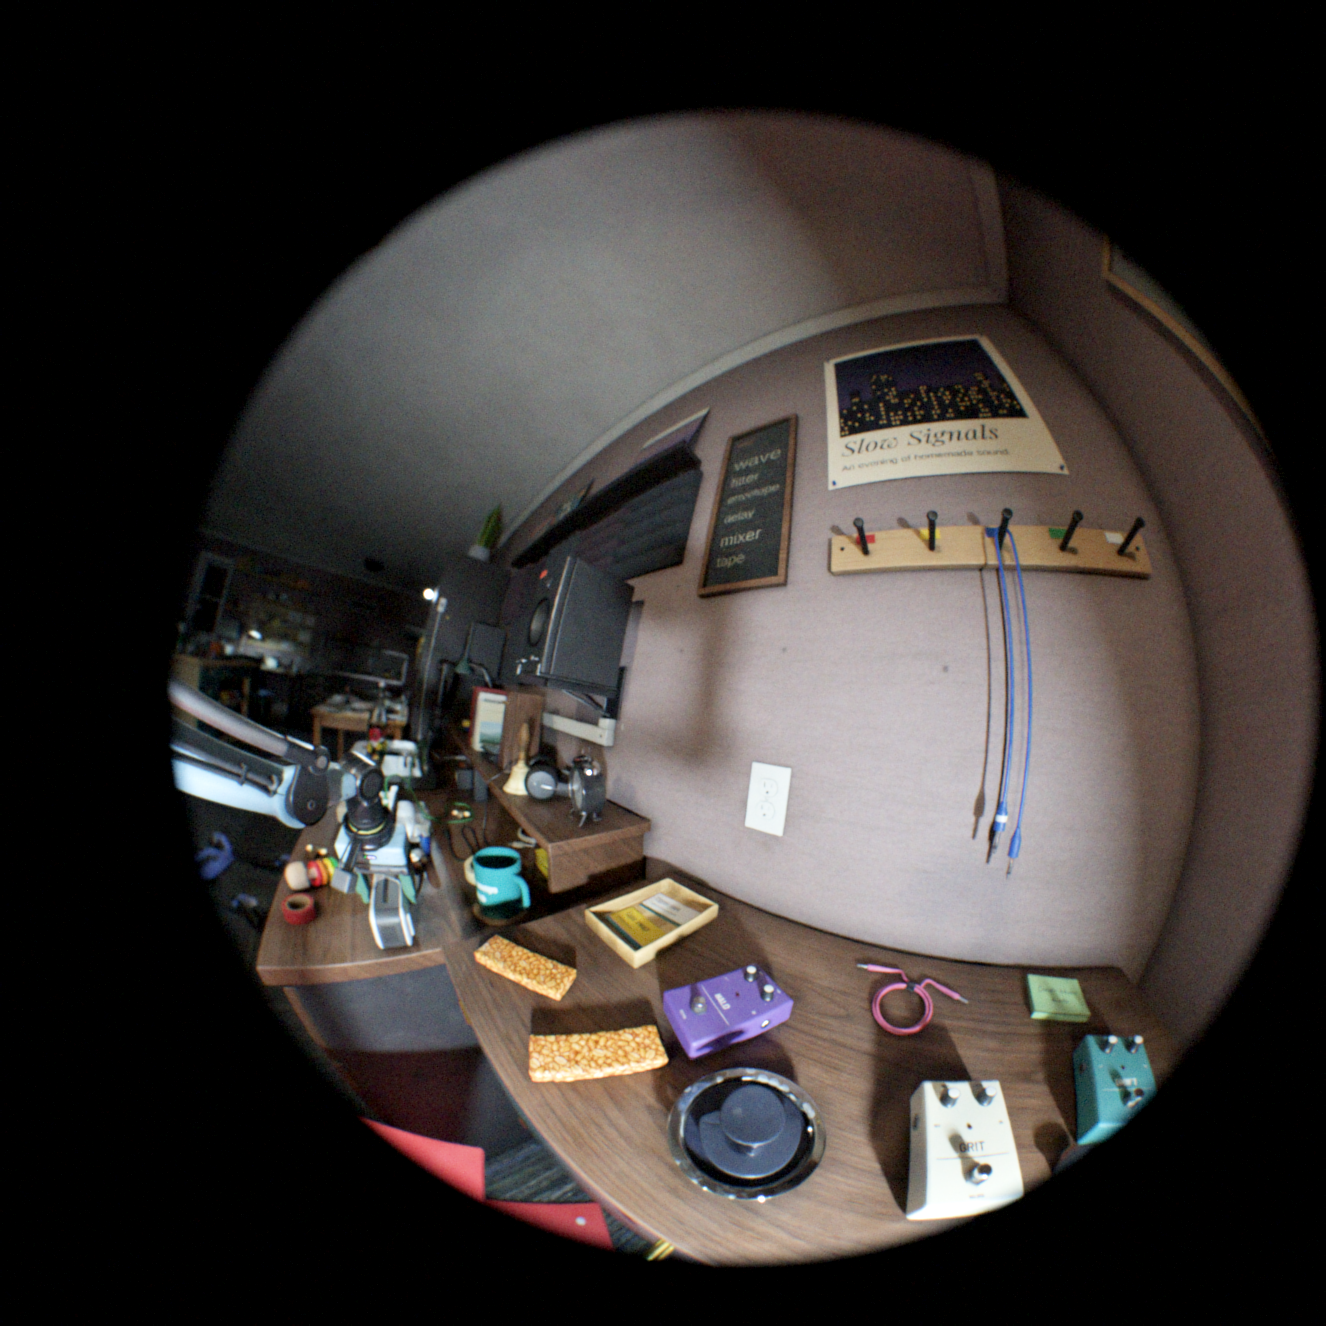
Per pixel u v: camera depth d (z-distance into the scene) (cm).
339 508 100.9
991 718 32.9
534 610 55.6
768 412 62.8
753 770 49.2
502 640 120.8
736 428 67.7
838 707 44.3
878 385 47.1
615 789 67.3
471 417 83.0
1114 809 21.1
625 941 30.0
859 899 37.3
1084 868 21.7
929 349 40.9
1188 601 15.5
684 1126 8.0
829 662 46.1
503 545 201.7
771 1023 19.4
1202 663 13.8
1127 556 21.3
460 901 30.6
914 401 42.5
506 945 21.5
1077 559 26.1
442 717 81.1
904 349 44.3
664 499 70.0
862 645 43.8
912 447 42.3
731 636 56.3
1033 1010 13.8
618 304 50.4
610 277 39.8
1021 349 28.5
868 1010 21.3
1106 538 23.2
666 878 49.9
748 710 52.1
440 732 115.2
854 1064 14.5
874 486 45.7
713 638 58.5
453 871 36.8
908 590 41.1
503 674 118.0
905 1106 8.9
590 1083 10.3
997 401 33.3
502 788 55.0
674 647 63.6
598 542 87.4
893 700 40.3
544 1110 6.4
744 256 36.8
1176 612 17.3
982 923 27.6
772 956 31.7
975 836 31.3
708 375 81.5
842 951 32.6
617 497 86.0
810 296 48.6
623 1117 8.1
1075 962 17.8
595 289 43.0
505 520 178.6
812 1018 20.9
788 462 54.3
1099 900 19.0
